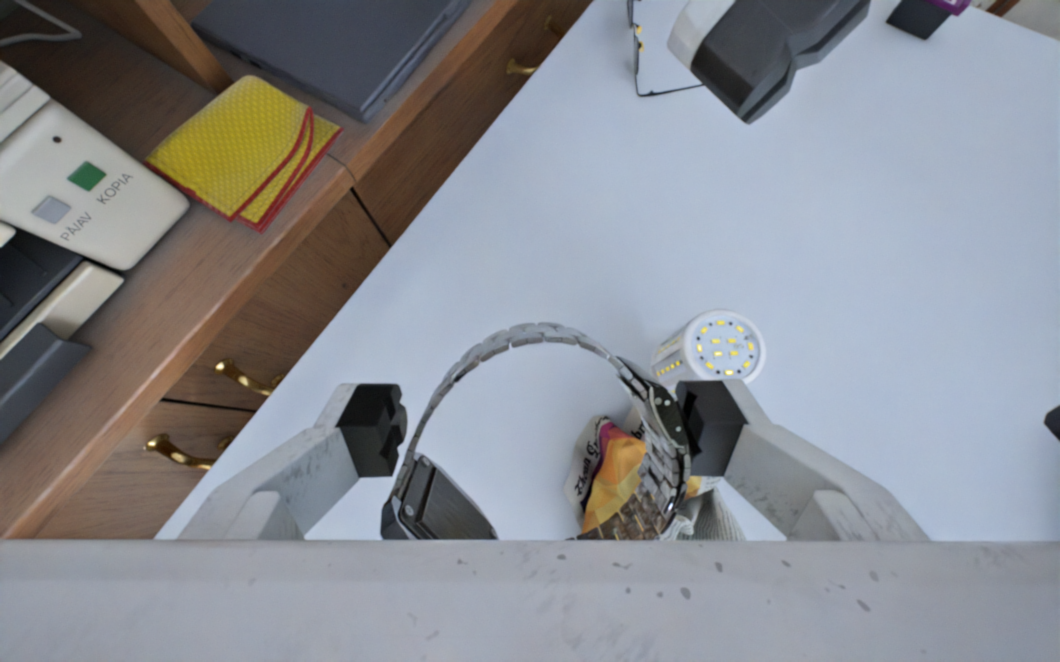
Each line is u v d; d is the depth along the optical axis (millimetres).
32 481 314
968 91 434
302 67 388
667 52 454
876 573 53
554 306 377
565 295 380
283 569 56
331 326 376
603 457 319
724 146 421
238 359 439
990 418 345
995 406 347
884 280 379
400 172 496
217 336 397
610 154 420
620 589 52
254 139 375
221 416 466
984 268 380
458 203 408
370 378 362
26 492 312
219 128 367
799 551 56
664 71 447
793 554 56
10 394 294
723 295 378
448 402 356
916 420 345
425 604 51
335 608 51
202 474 495
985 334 364
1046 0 853
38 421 326
